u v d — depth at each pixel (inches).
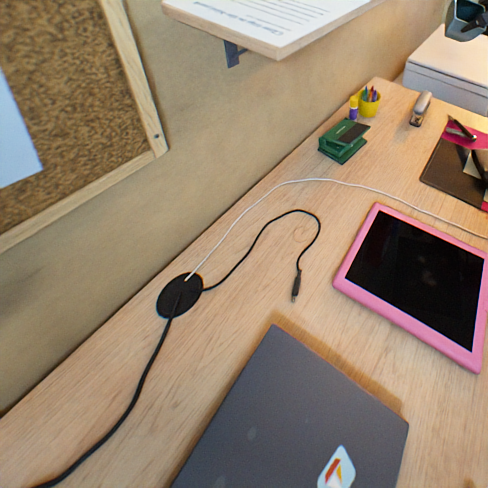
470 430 18.25
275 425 17.03
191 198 24.34
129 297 22.58
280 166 31.81
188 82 20.81
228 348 19.99
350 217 27.88
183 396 18.34
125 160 18.38
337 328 21.19
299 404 17.65
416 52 50.14
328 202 28.92
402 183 31.49
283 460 16.22
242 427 16.92
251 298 22.17
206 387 18.64
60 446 16.97
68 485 16.11
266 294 22.43
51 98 14.58
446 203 30.01
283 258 24.49
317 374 18.61
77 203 16.79
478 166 33.57
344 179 31.23
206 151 24.10
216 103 23.44
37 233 16.48
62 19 14.00
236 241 25.25
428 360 20.34
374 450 16.67
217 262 23.87
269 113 29.36
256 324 21.02
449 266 24.50
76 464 16.42
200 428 17.50
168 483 16.21
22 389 18.84
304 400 17.77
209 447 16.39
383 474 16.16
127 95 17.27
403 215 27.81
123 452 16.85
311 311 21.83
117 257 20.67
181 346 19.95
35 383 19.32
